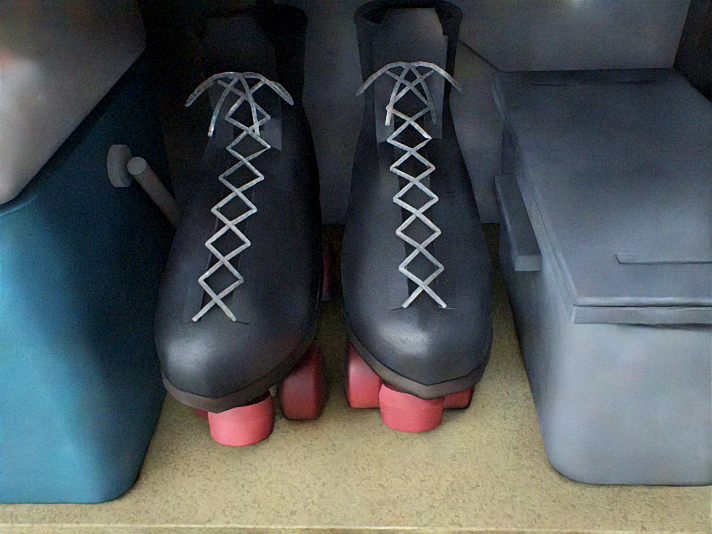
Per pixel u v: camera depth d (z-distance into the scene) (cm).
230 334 40.4
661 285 34.9
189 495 47.3
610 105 53.6
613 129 50.0
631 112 52.3
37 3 45.2
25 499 46.5
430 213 44.7
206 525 45.4
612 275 35.7
